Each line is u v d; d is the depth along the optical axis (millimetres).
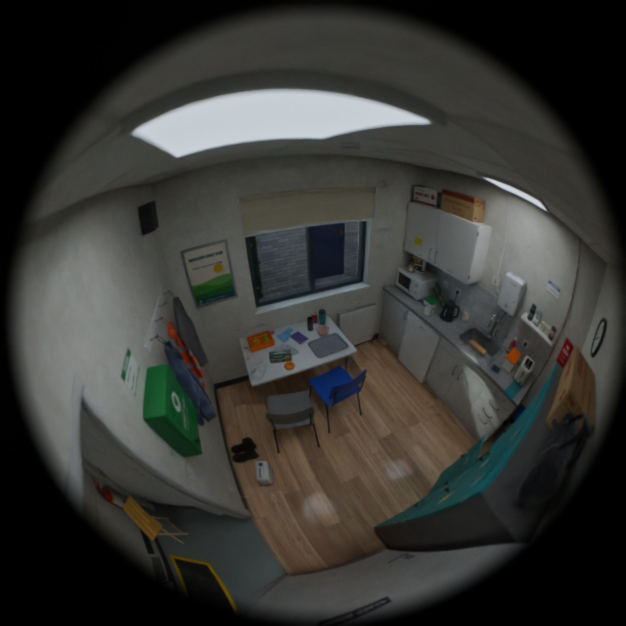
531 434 414
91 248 505
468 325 2365
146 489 907
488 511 256
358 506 1600
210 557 750
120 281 828
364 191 2232
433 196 2200
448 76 80
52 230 141
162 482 622
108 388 522
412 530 687
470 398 2029
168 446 850
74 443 131
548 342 1259
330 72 175
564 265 988
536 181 380
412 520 701
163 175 1109
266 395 2792
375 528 1257
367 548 1122
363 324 3198
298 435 2332
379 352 3382
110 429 408
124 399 623
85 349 422
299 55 103
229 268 2139
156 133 210
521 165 335
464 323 2400
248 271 2252
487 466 582
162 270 1667
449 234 2132
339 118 402
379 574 365
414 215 2524
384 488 1741
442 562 191
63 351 259
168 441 846
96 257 562
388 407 2587
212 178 1627
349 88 210
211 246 1956
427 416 2410
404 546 771
